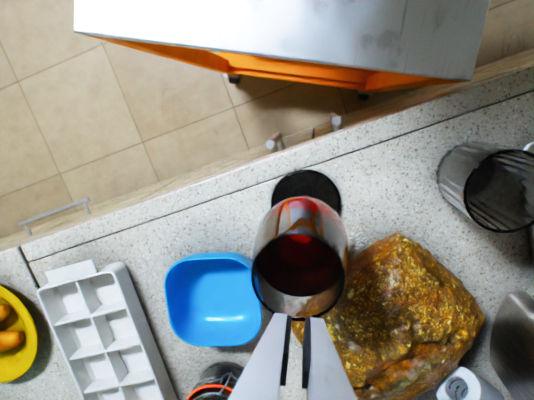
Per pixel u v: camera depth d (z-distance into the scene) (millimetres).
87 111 1324
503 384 480
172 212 481
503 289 455
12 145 1381
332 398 117
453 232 447
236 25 412
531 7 1111
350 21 399
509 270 449
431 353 400
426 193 441
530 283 450
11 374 540
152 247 493
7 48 1308
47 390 560
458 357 412
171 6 416
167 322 514
